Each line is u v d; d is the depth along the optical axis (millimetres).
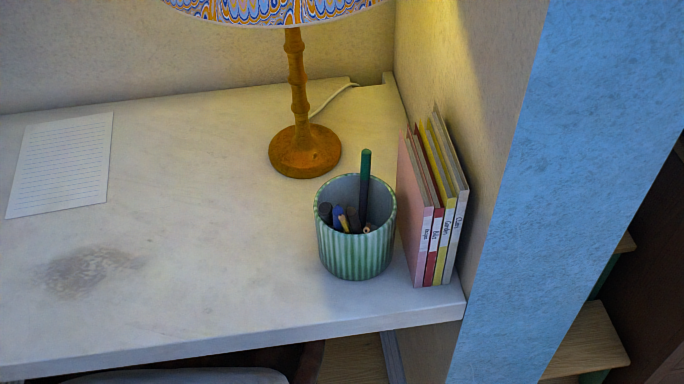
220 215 827
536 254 660
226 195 852
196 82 999
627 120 510
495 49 522
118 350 693
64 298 742
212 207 838
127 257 783
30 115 985
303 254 779
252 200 844
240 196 850
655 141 538
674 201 1076
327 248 711
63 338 704
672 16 430
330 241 693
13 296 746
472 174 640
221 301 734
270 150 890
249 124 954
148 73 971
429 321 747
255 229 809
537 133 507
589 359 1263
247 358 1062
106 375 884
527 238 632
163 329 709
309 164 864
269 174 878
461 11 606
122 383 788
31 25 875
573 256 675
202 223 818
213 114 973
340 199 764
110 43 918
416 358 1166
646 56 456
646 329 1219
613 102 491
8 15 857
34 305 736
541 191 571
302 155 872
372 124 946
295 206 835
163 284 753
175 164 897
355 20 951
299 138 868
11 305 737
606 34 434
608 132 519
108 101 1003
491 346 835
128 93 996
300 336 728
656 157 556
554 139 516
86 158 909
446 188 631
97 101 999
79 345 697
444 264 711
